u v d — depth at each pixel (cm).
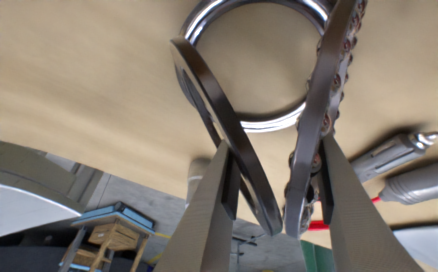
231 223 8.0
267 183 7.1
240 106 17.1
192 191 20.2
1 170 31.7
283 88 15.7
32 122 20.3
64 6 13.0
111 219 229.0
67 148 22.8
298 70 14.6
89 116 19.2
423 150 16.5
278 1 11.3
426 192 19.3
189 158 22.4
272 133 19.0
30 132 21.4
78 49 14.7
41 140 22.1
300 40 13.2
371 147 19.2
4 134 21.8
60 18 13.5
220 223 6.8
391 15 12.1
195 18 12.2
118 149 22.2
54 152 23.5
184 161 22.8
